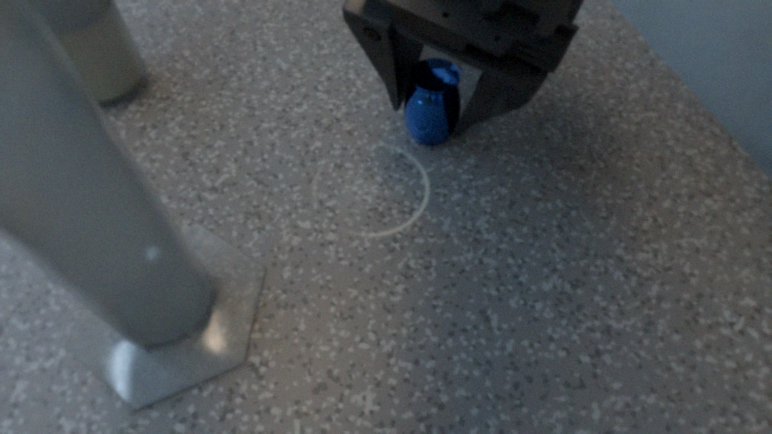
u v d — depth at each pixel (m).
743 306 0.218
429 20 0.174
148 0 0.344
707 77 0.341
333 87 0.296
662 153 0.267
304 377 0.201
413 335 0.211
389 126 0.278
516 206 0.248
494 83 0.192
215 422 0.192
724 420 0.192
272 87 0.296
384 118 0.282
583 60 0.309
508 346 0.208
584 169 0.261
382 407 0.195
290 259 0.231
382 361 0.205
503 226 0.241
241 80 0.299
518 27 0.173
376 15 0.194
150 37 0.322
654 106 0.287
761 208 0.247
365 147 0.270
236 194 0.252
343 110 0.285
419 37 0.187
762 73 0.302
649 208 0.247
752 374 0.202
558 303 0.219
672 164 0.263
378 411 0.194
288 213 0.246
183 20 0.332
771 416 0.193
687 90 0.294
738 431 0.190
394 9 0.178
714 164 0.263
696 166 0.262
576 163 0.263
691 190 0.253
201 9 0.339
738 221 0.243
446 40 0.183
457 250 0.234
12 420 0.192
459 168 0.261
